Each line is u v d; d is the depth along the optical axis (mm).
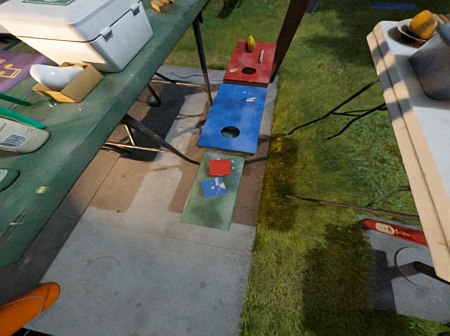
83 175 956
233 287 704
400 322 623
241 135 509
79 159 216
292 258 760
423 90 292
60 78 215
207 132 515
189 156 1013
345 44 1569
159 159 1004
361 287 698
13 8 199
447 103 276
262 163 988
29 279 721
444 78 260
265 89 609
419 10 1889
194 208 453
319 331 637
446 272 188
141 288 704
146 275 726
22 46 320
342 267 718
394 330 614
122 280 718
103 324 650
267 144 1053
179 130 1110
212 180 441
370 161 986
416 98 282
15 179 186
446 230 196
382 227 721
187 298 687
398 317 661
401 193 866
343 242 755
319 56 1482
